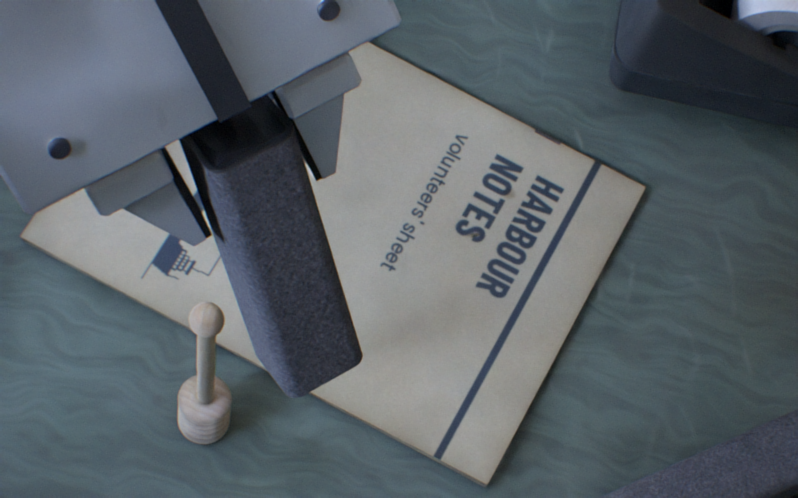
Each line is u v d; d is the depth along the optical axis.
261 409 0.846
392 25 0.578
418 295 0.870
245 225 0.608
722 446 0.839
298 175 0.607
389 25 0.578
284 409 0.848
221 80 0.566
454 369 0.860
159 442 0.835
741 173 0.918
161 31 0.552
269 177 0.602
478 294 0.874
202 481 0.832
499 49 0.923
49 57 0.545
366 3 0.571
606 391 0.871
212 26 0.557
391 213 0.882
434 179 0.890
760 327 0.892
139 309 0.854
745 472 0.836
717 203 0.911
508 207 0.891
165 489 0.828
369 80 0.903
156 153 0.585
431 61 0.916
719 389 0.879
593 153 0.911
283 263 0.624
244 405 0.846
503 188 0.894
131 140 0.570
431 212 0.885
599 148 0.912
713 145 0.921
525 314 0.874
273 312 0.634
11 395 0.833
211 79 0.565
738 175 0.917
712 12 0.880
